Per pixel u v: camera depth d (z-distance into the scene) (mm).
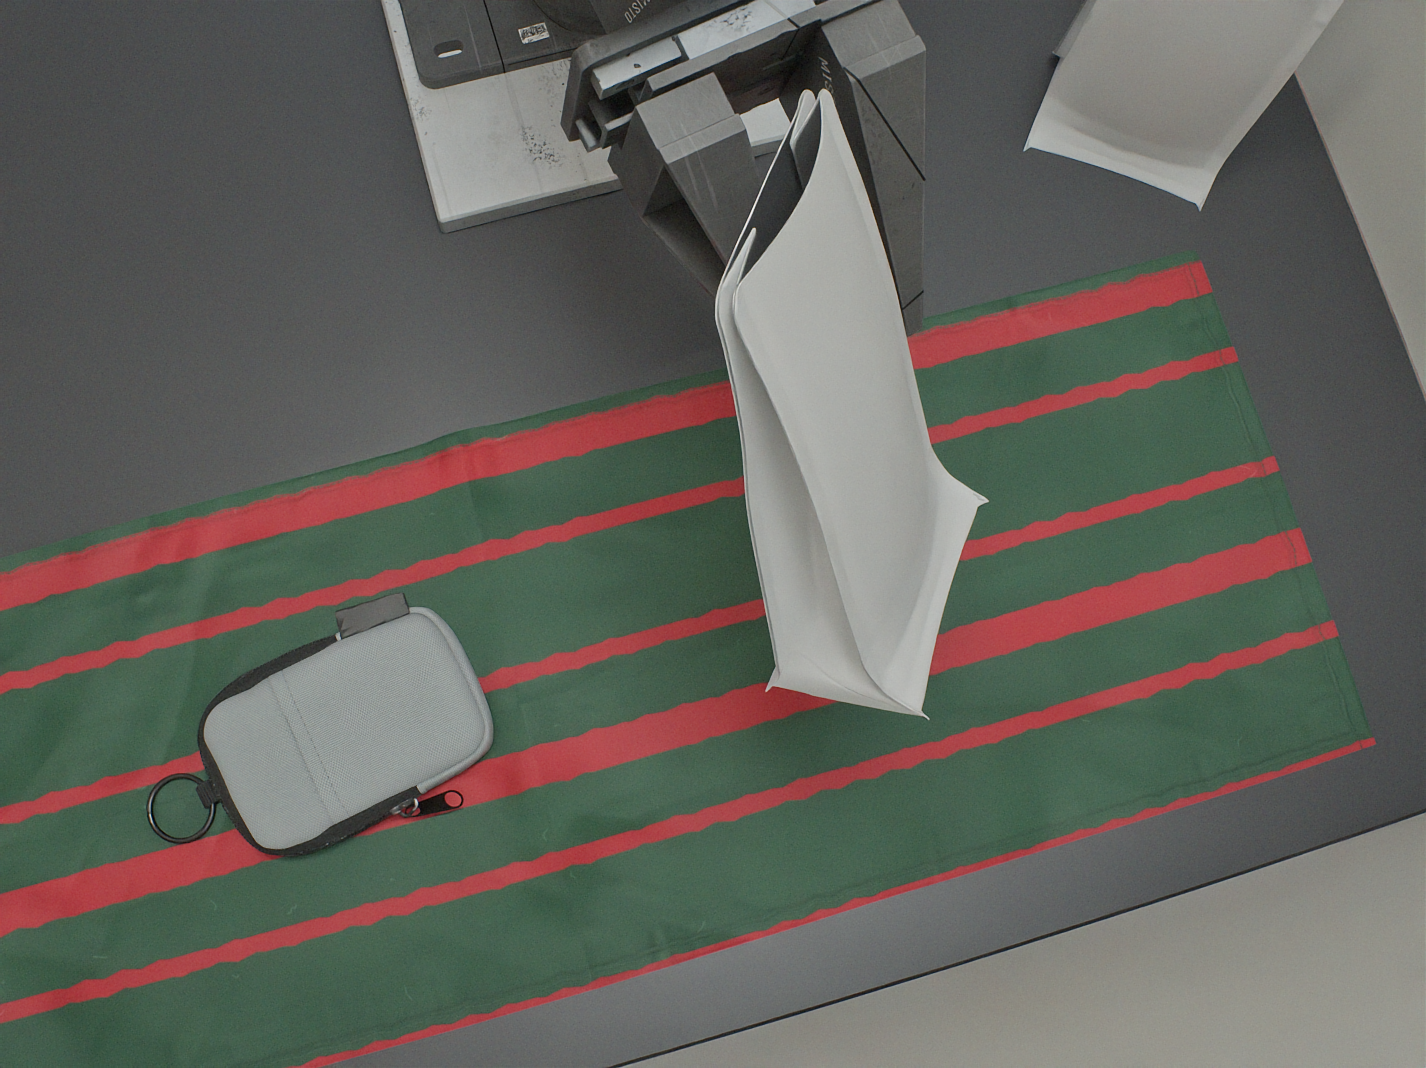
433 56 737
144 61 759
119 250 737
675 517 719
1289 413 743
